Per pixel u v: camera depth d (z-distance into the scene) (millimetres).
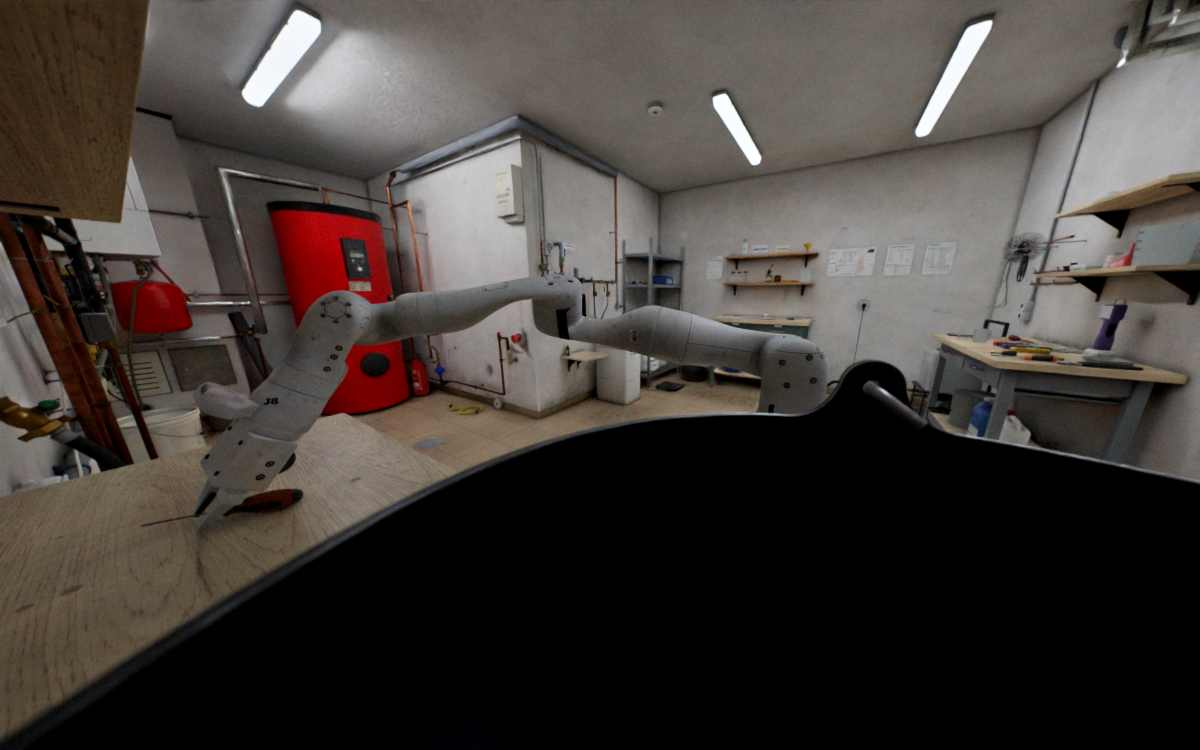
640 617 160
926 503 159
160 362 2634
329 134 2776
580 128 2675
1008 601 143
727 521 173
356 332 453
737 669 182
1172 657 115
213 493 417
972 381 2627
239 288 3199
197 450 600
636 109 2394
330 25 1640
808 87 2136
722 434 170
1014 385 1596
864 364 160
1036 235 2291
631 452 153
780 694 183
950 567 154
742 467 174
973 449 149
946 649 155
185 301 2580
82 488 484
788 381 479
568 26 1647
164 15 1581
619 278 3895
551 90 2168
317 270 2793
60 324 1176
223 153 3013
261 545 375
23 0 121
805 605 177
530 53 1831
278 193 3335
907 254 3202
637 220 4066
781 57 1863
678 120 2549
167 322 2454
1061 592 134
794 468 174
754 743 186
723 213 4051
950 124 2605
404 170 3268
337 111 2422
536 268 2804
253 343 3095
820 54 1839
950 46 1778
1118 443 1457
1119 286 1683
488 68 1955
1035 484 139
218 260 3069
